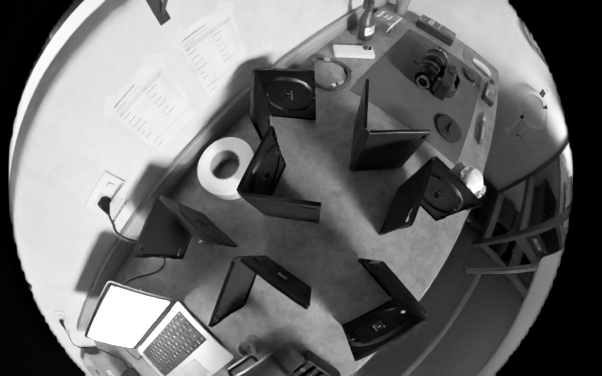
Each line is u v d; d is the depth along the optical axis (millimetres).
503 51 514
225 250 519
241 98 582
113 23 196
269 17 466
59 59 138
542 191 626
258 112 490
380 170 540
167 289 496
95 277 452
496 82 601
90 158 315
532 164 742
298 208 379
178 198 578
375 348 254
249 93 594
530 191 755
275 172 525
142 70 314
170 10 270
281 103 567
